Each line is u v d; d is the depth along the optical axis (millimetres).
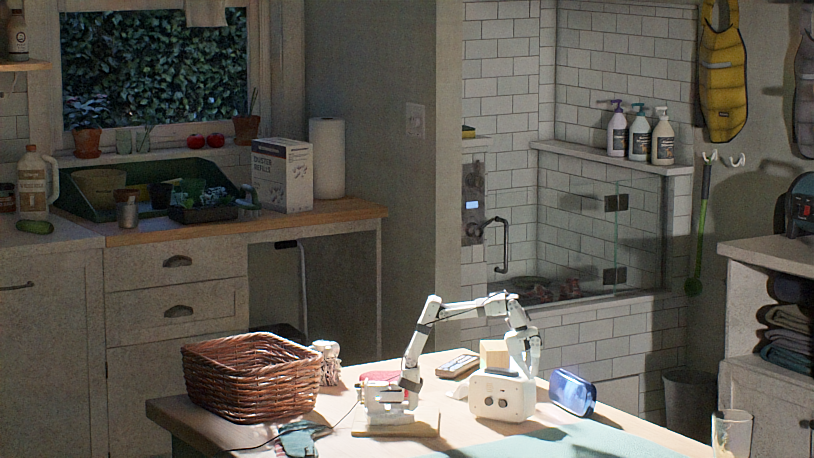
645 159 6255
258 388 3342
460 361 3749
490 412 3380
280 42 6146
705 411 6025
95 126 5814
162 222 5453
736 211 5975
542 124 6800
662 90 6240
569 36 6691
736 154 5947
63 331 5241
